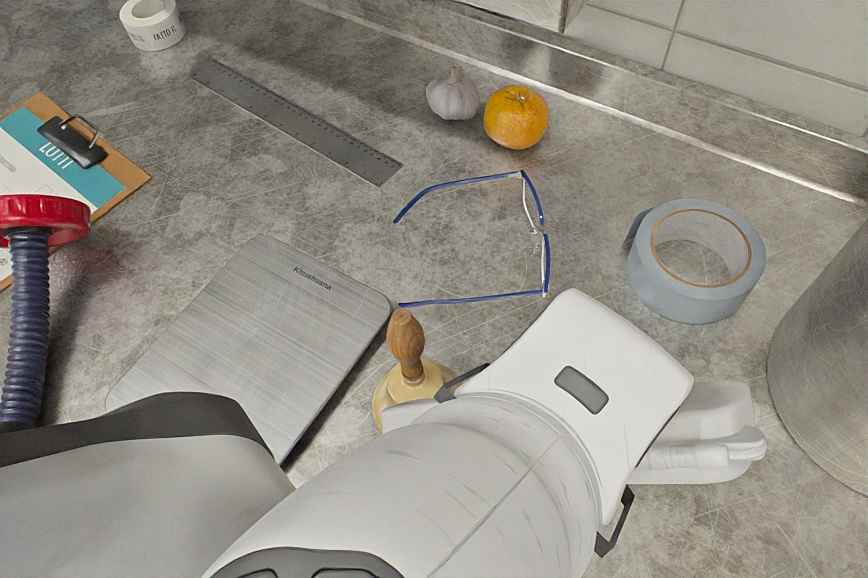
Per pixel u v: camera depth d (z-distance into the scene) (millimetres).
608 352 257
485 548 164
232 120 757
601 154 696
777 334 545
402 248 647
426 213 668
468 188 682
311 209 680
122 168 722
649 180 674
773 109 634
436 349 587
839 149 613
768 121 631
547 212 660
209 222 679
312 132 738
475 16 736
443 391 264
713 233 609
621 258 626
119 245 671
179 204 695
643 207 656
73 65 827
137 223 684
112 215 692
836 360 445
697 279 608
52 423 571
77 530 184
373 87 772
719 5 599
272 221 675
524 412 247
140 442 224
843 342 435
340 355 569
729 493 506
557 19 346
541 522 191
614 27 677
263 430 537
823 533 487
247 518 231
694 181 669
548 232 647
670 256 624
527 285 616
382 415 369
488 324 597
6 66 834
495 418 240
